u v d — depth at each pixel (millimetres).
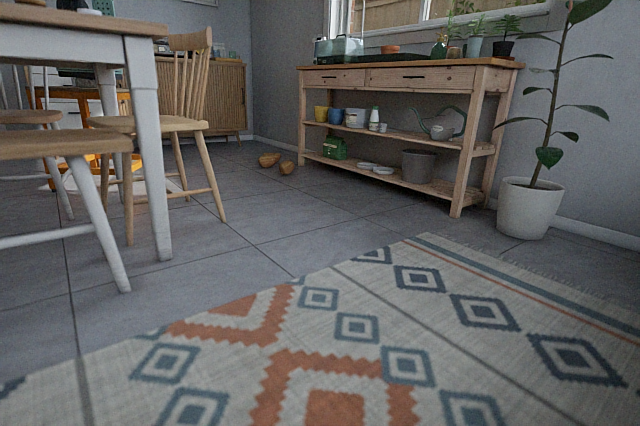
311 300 1009
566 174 1602
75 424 618
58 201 1751
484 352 832
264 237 1430
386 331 891
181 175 1741
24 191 1883
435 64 1654
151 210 1131
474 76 1534
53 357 771
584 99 1498
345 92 2675
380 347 835
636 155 1396
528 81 1657
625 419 672
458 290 1091
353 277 1142
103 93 1559
